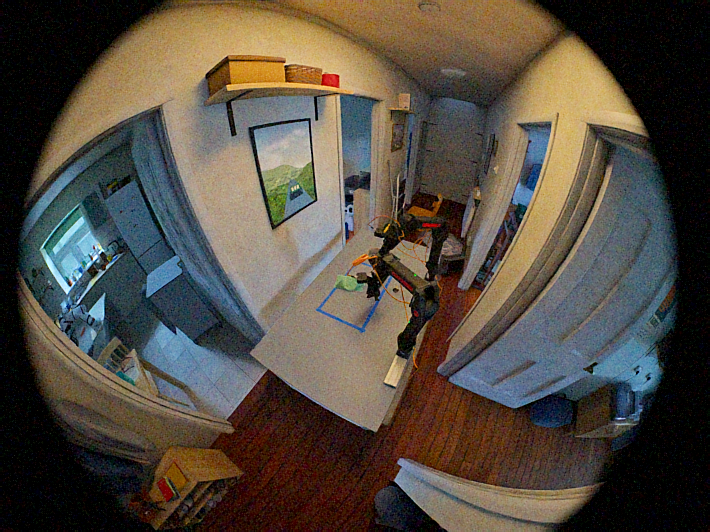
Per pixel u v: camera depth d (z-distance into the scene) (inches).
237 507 24.20
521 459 28.94
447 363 54.70
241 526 18.17
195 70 11.44
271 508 26.91
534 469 22.93
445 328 74.16
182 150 17.32
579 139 8.76
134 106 7.44
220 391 55.49
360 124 97.04
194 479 17.79
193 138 18.13
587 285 16.30
